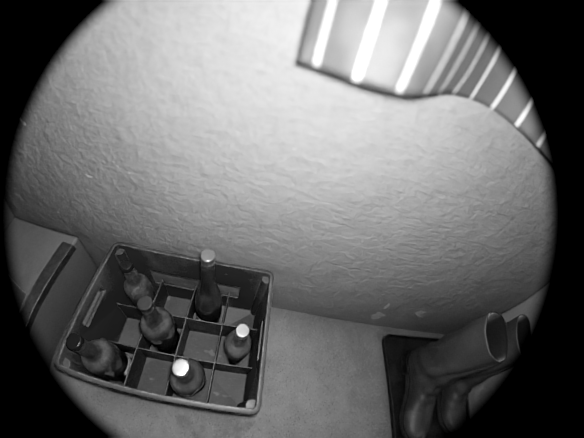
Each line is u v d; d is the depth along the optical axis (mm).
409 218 445
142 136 374
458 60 208
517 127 261
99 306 511
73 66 293
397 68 186
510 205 390
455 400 645
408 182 385
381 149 347
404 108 299
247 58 278
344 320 839
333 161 372
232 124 345
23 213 588
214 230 532
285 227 500
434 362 634
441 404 677
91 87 318
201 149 382
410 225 458
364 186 401
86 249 678
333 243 524
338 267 593
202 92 315
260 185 423
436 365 623
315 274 628
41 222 606
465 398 645
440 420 648
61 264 567
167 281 759
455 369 559
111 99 331
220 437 550
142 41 270
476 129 303
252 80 297
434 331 858
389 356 780
